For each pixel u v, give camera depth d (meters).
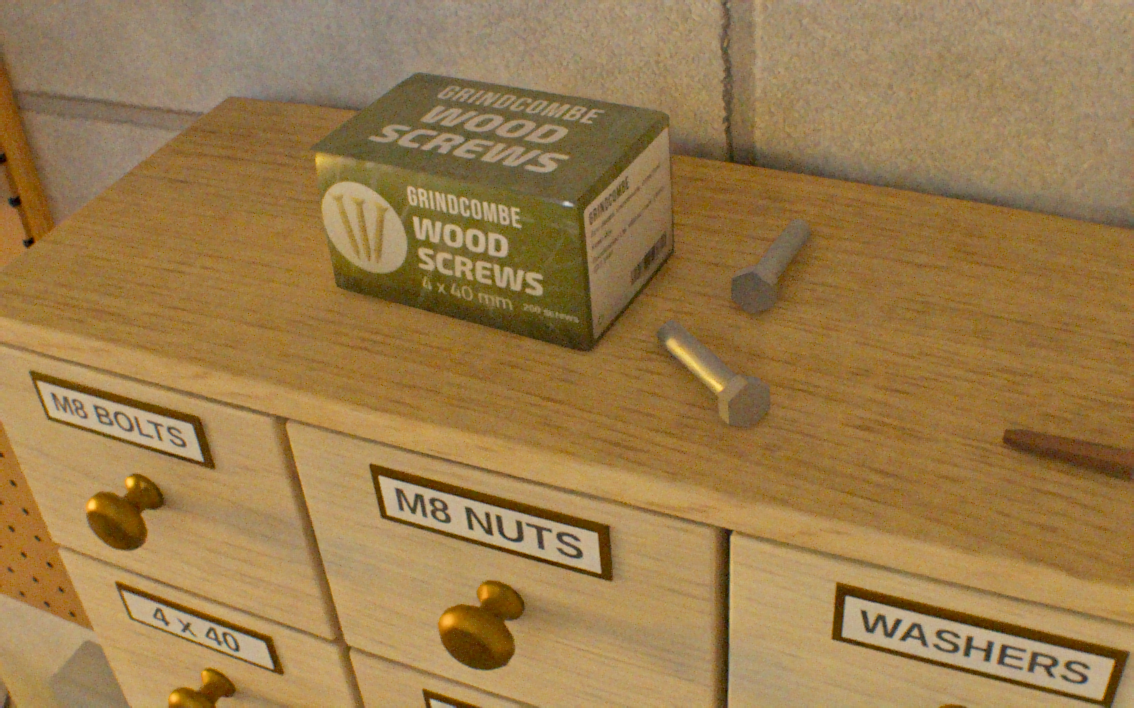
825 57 0.453
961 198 0.463
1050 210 0.450
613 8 0.477
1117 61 0.408
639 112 0.403
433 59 0.524
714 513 0.345
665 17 0.470
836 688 0.366
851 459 0.348
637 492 0.352
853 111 0.461
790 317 0.400
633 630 0.388
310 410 0.391
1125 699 0.322
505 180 0.374
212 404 0.412
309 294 0.431
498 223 0.379
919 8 0.427
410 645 0.444
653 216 0.407
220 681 0.517
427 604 0.425
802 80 0.462
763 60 0.464
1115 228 0.427
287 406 0.395
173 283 0.444
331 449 0.398
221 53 0.569
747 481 0.344
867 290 0.409
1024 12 0.412
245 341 0.413
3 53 0.630
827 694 0.369
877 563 0.332
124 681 0.565
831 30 0.446
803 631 0.358
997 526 0.323
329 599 0.456
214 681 0.517
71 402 0.444
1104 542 0.315
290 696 0.504
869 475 0.342
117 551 0.495
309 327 0.416
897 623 0.339
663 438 0.361
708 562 0.357
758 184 0.465
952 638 0.334
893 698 0.359
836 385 0.373
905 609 0.335
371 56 0.536
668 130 0.403
